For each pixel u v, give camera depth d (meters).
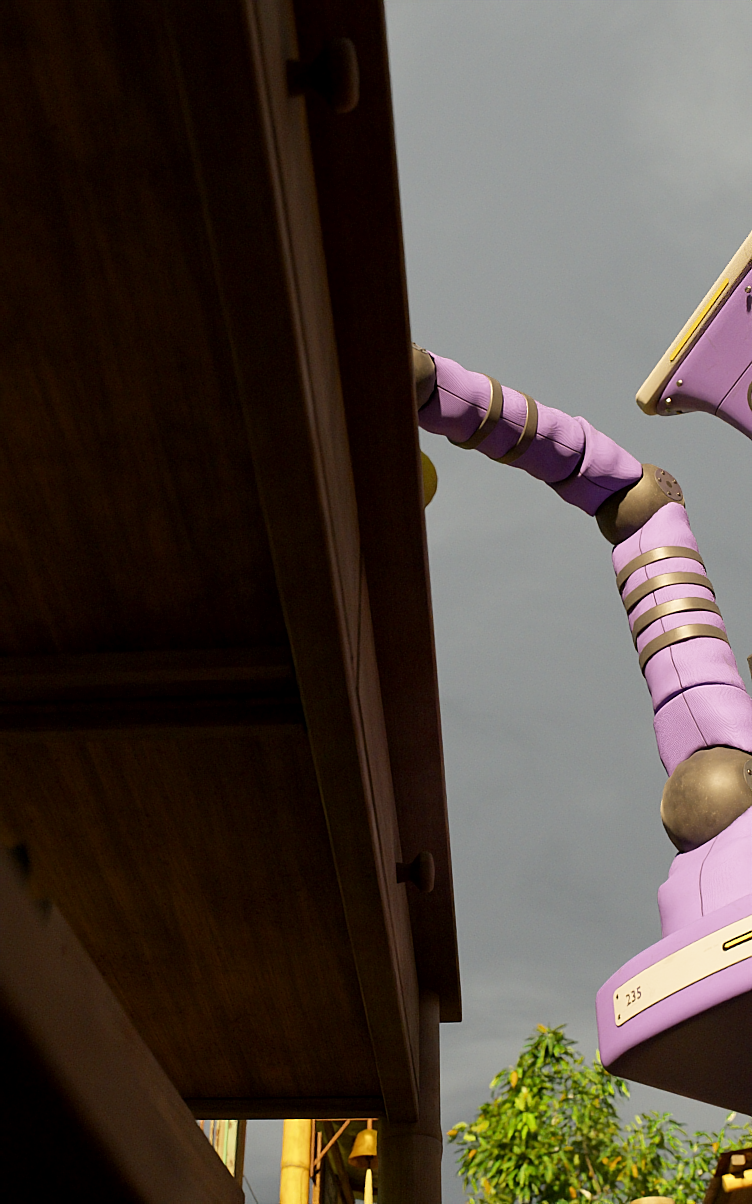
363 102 0.696
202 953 1.143
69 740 0.876
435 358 1.359
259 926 1.105
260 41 0.540
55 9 0.533
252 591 0.797
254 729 0.864
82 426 0.702
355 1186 5.466
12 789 0.958
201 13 0.507
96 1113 0.224
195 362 0.670
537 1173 20.569
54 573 0.787
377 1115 1.402
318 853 1.017
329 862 1.027
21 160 0.585
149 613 0.813
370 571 0.966
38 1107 0.213
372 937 1.059
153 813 0.979
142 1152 0.252
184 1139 0.784
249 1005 1.219
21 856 0.425
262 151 0.552
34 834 1.004
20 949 0.191
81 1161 0.232
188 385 0.681
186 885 1.056
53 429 0.704
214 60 0.522
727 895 1.168
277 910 1.084
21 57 0.548
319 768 0.885
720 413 1.619
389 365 0.827
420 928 1.362
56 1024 0.205
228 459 0.719
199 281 0.633
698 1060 1.139
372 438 0.872
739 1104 1.216
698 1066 1.149
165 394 0.685
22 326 0.653
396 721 1.100
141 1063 0.716
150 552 0.773
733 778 1.256
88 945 1.136
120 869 1.040
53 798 0.966
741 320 1.561
